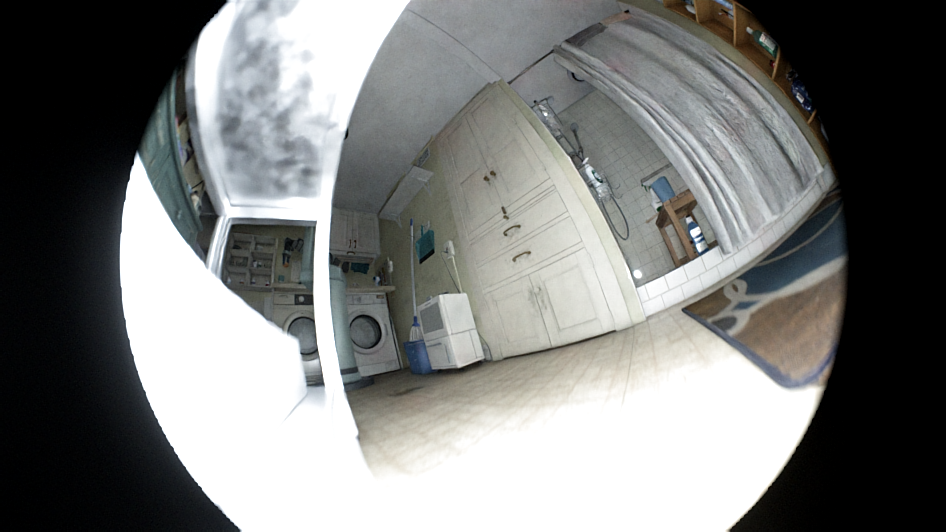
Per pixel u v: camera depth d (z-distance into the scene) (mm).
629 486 80
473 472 191
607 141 1632
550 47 1178
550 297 1036
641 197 1443
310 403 170
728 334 190
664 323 535
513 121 1252
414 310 1638
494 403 479
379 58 980
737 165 405
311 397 205
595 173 1048
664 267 1297
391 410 544
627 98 727
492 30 989
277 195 353
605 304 840
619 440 162
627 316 765
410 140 1906
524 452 219
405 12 637
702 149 495
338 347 1084
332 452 76
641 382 280
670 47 469
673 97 598
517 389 548
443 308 1191
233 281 1136
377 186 2352
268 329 126
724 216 479
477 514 104
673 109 621
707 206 510
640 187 1446
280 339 161
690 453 69
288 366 167
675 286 681
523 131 1196
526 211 1158
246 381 57
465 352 1156
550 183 1065
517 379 658
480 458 227
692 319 404
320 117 256
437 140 1865
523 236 1162
